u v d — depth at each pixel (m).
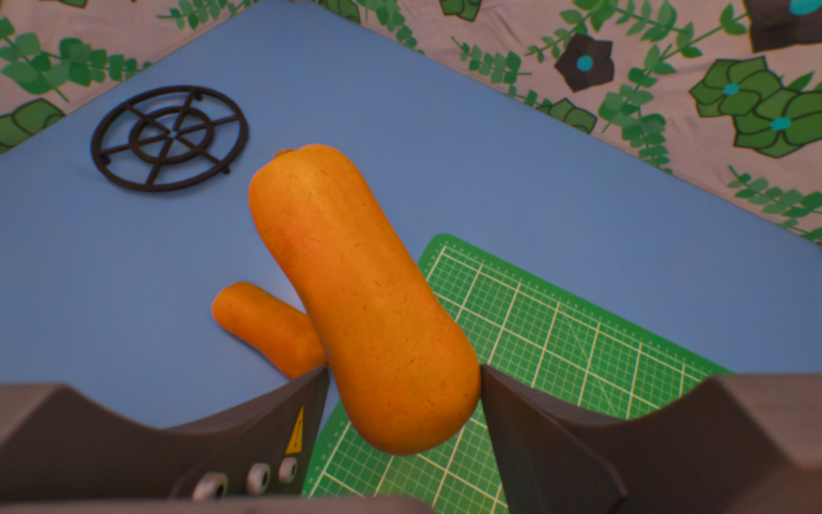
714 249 0.461
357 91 0.531
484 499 0.307
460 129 0.516
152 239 0.389
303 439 0.113
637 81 0.447
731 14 0.355
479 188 0.469
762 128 0.415
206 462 0.061
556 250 0.436
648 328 0.400
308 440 0.119
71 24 0.415
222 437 0.067
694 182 0.508
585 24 0.429
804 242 0.482
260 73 0.528
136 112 0.447
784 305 0.433
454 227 0.436
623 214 0.473
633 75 0.444
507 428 0.110
